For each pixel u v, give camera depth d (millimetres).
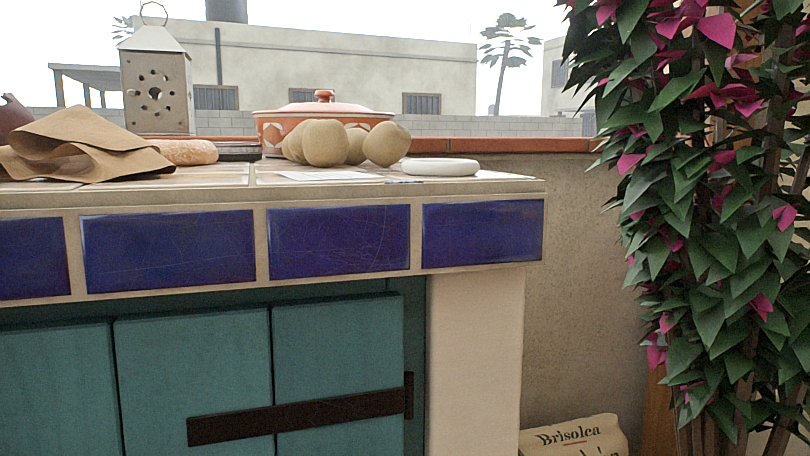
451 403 451
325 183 375
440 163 422
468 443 464
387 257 382
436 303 432
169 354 369
